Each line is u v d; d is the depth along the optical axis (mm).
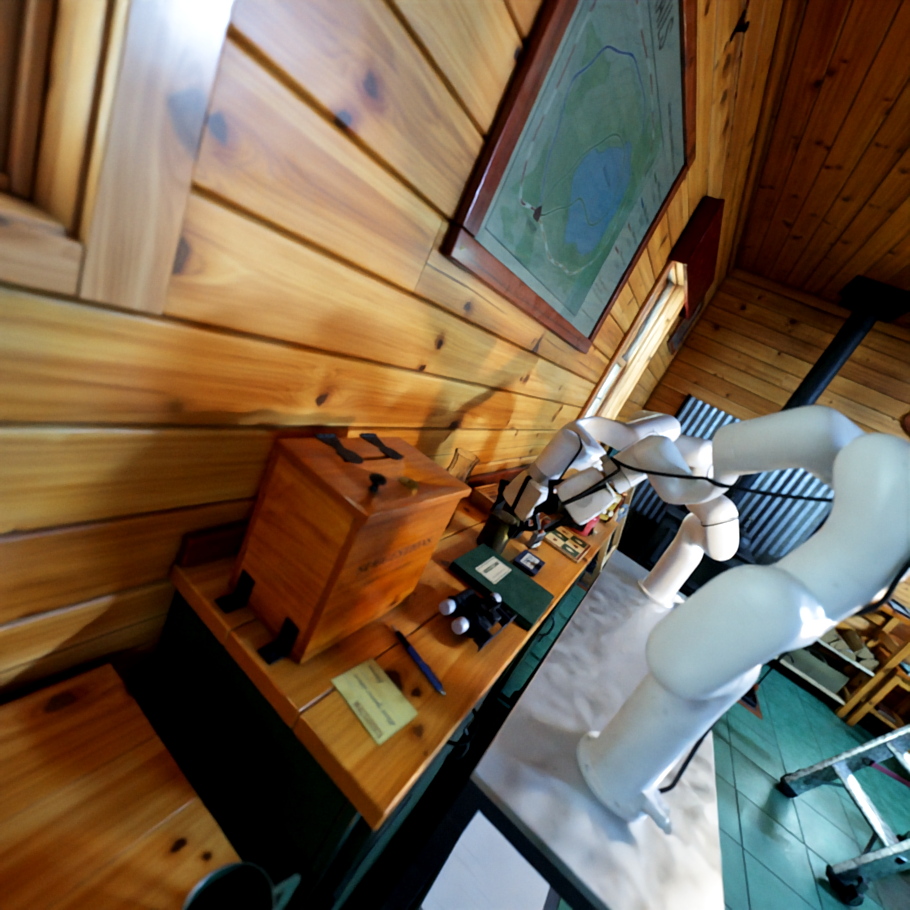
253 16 367
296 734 506
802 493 3473
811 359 3415
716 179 1800
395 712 559
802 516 3490
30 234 319
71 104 332
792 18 1416
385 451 662
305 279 539
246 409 573
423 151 576
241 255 463
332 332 618
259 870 389
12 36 336
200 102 354
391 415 847
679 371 3859
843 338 2936
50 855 413
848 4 1321
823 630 476
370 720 533
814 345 3402
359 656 613
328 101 450
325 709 520
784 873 1688
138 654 655
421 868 610
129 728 530
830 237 2529
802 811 2061
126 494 505
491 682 688
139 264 380
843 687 3295
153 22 311
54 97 343
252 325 516
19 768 455
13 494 415
